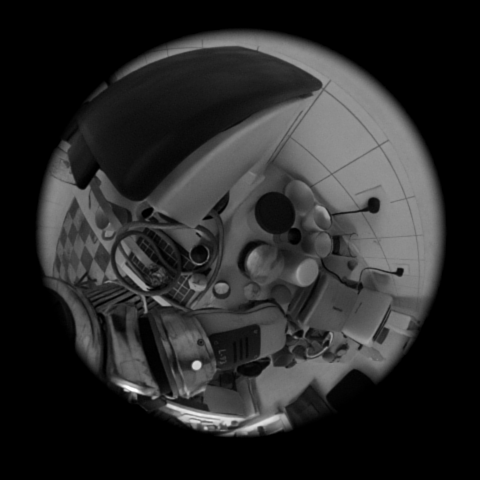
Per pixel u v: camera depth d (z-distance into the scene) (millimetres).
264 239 371
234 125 62
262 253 252
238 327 73
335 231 424
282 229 244
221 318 75
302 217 399
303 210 317
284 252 333
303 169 316
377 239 285
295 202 358
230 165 93
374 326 238
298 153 278
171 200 58
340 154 198
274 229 242
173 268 308
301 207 334
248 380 947
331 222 312
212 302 331
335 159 218
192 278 293
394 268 273
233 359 59
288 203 253
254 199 376
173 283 270
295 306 328
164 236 299
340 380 342
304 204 330
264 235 372
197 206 100
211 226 310
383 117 67
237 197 326
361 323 298
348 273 426
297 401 395
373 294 343
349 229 371
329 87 90
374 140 113
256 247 251
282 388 629
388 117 60
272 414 340
